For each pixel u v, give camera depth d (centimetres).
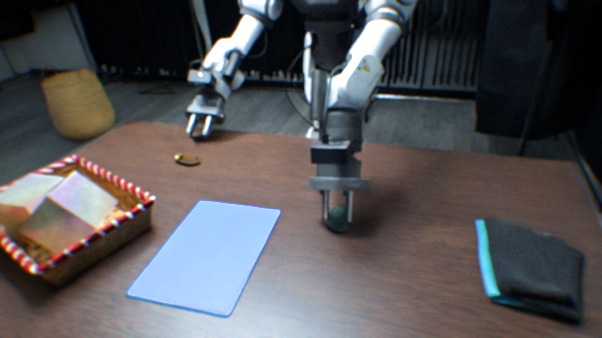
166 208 87.9
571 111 198.7
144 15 326.6
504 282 58.6
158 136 120.8
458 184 87.2
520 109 196.0
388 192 86.6
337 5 102.5
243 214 83.5
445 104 307.6
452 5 237.2
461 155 97.6
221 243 76.2
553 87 185.2
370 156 100.6
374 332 57.3
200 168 102.0
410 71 274.3
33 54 452.3
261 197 88.7
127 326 61.5
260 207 85.5
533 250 64.7
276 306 62.6
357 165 72.7
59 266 67.4
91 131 293.0
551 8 141.1
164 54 334.0
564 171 88.3
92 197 75.0
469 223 75.9
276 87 360.3
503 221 72.1
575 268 62.7
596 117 202.4
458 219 77.2
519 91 192.2
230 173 98.7
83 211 70.8
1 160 283.7
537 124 195.9
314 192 88.8
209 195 91.0
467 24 240.0
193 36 332.5
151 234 80.5
